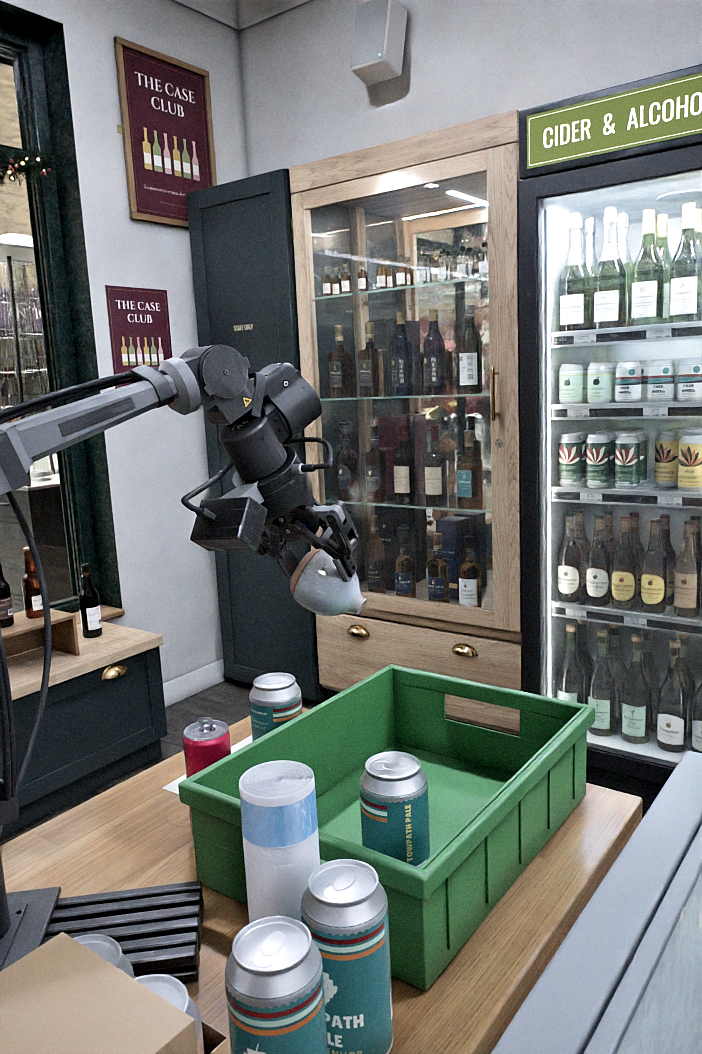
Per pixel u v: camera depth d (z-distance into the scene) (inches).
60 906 30.41
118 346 119.90
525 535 89.17
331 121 127.41
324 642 125.65
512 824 31.46
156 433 126.98
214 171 132.02
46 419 27.14
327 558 36.43
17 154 105.45
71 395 29.57
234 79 135.26
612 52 101.04
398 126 120.55
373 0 113.32
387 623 117.57
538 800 33.51
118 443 121.21
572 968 23.30
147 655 108.46
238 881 31.46
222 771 33.67
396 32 113.43
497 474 102.60
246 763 34.86
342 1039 23.00
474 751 41.74
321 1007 20.93
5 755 26.28
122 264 119.56
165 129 123.86
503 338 98.91
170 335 127.80
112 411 28.40
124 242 119.57
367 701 42.24
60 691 97.81
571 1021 21.40
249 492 31.96
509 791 30.41
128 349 121.41
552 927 29.65
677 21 96.15
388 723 44.09
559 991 22.46
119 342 119.99
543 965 28.91
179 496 131.77
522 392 86.46
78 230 114.43
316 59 127.08
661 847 28.97
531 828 33.09
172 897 30.50
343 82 124.88
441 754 43.05
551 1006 21.94
